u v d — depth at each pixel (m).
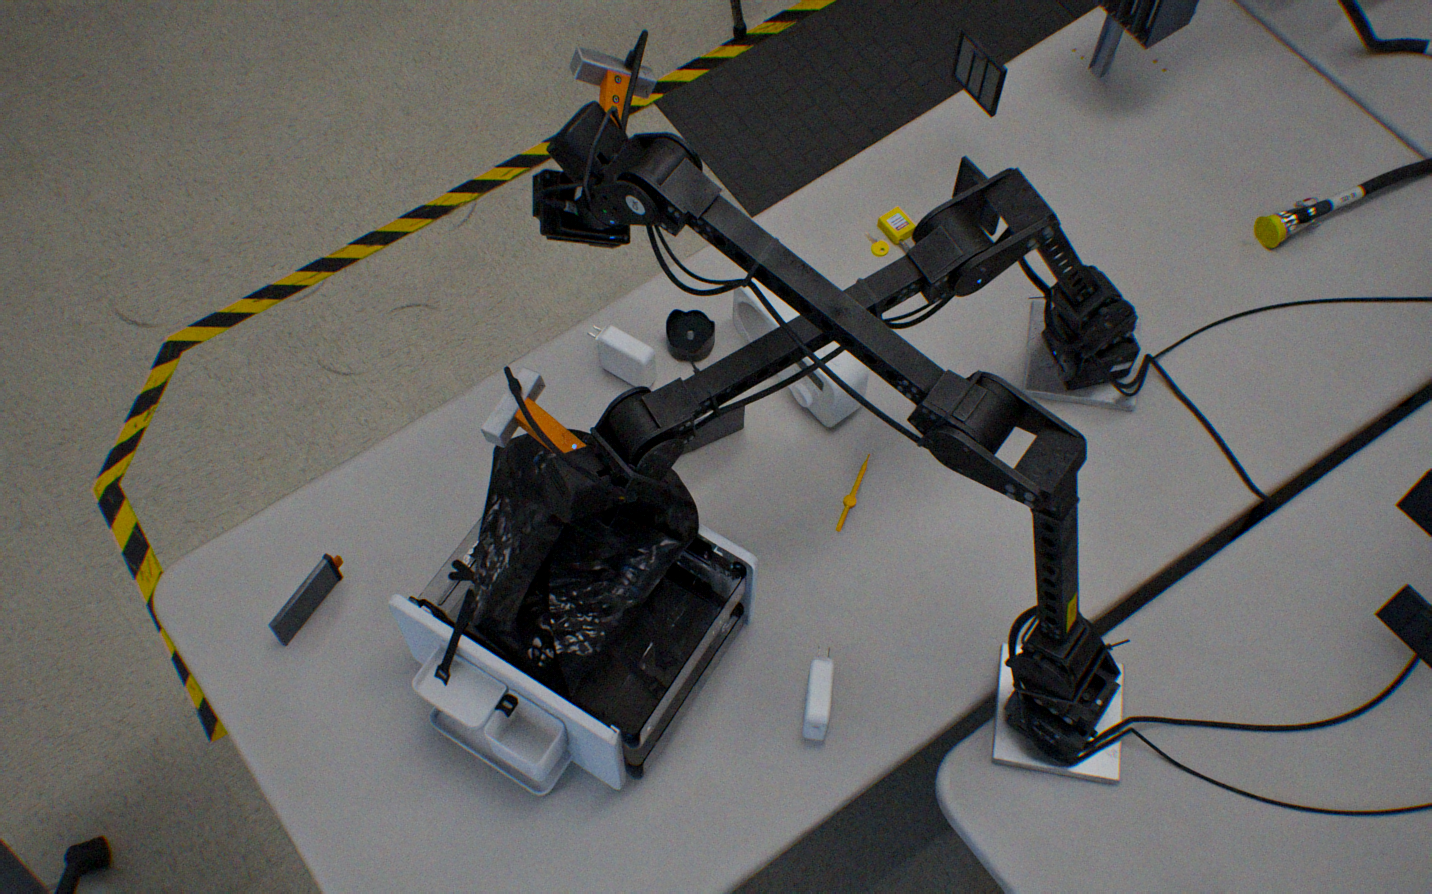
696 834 1.857
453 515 2.049
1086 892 1.831
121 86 3.321
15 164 3.225
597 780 1.886
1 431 2.944
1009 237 1.758
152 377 2.999
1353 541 2.039
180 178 3.215
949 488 2.071
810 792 1.881
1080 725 1.824
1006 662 1.802
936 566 2.018
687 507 1.843
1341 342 2.177
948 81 3.339
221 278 3.104
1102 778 1.877
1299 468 2.091
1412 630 1.901
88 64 3.346
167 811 2.617
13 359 3.015
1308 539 2.040
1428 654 1.902
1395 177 2.269
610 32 3.406
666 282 2.221
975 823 1.866
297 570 2.012
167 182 3.210
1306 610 1.995
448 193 3.205
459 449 2.094
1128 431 2.112
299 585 2.002
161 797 2.628
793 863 2.578
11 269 3.108
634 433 1.601
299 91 3.322
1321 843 1.861
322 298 3.085
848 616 1.986
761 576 2.010
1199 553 2.841
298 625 1.964
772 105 3.309
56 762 2.656
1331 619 1.990
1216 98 2.374
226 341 3.037
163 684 2.718
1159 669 1.957
